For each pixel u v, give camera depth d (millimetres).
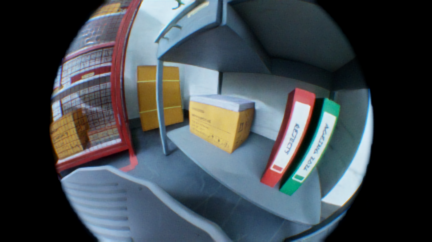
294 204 156
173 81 1005
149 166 479
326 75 220
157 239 55
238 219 254
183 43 221
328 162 218
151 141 728
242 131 438
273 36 221
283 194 206
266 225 201
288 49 267
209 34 171
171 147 693
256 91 643
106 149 358
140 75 727
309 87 364
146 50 708
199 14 132
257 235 167
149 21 518
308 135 178
